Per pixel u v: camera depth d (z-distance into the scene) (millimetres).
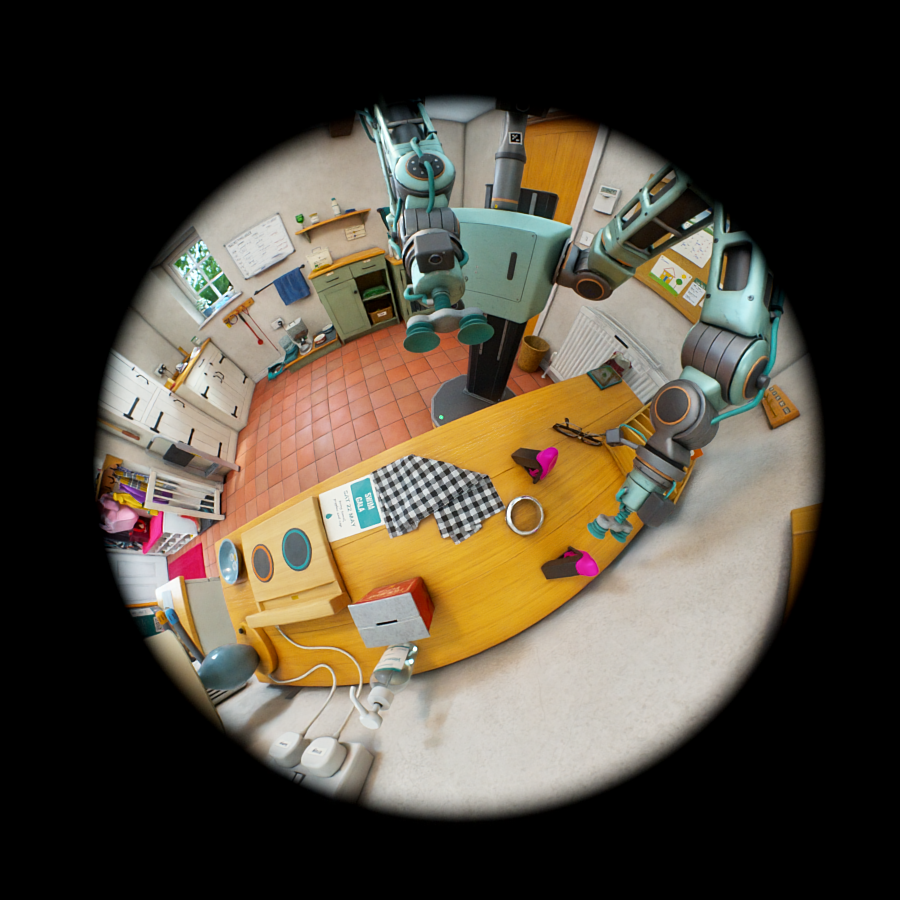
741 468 137
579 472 348
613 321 729
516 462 349
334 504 312
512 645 229
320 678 166
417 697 153
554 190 370
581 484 339
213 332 692
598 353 865
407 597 192
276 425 1282
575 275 235
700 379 81
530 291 308
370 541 293
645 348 640
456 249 114
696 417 88
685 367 97
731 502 126
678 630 73
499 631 240
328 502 312
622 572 247
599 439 378
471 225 207
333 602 205
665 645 71
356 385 1424
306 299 1183
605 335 755
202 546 762
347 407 1339
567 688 100
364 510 311
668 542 212
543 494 331
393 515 309
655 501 131
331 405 1349
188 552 672
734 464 163
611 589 227
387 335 1693
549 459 256
